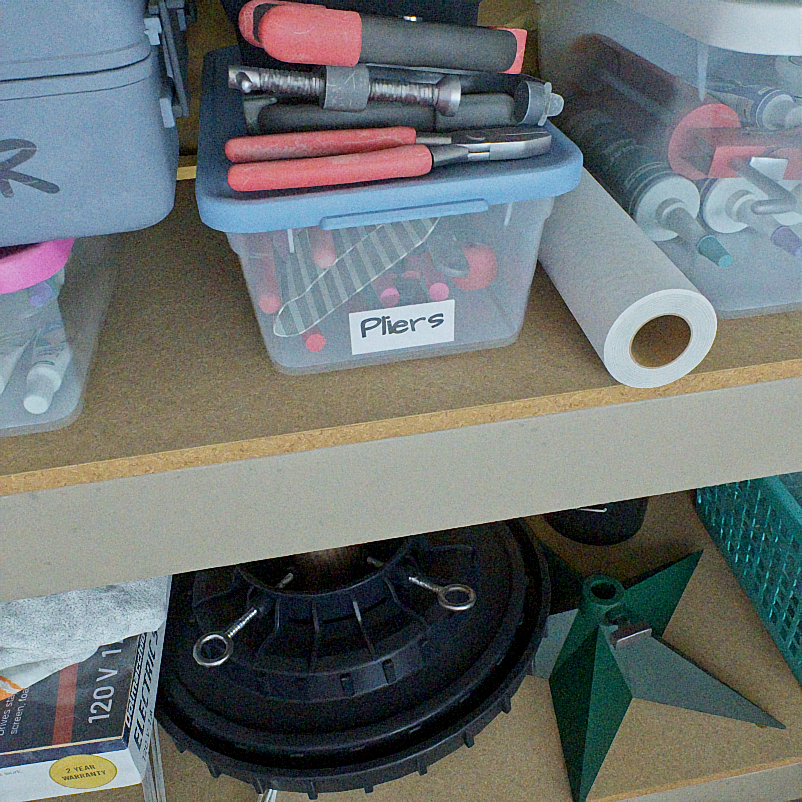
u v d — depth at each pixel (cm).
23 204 34.7
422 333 46.8
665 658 83.4
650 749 79.7
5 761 65.6
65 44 31.2
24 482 41.8
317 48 37.7
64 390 47.5
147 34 34.1
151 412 45.3
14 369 49.6
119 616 71.2
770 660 87.2
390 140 41.9
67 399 45.8
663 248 57.8
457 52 41.5
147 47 33.4
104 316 52.4
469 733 72.8
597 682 81.2
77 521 44.0
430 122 44.7
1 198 34.4
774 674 85.8
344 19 37.7
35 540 44.3
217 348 50.5
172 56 35.6
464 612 81.3
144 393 46.8
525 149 41.6
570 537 102.1
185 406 45.6
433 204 39.4
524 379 46.2
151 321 53.6
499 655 77.7
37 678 69.5
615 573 98.0
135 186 35.3
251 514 46.0
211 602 83.9
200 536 46.3
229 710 76.3
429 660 77.6
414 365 47.9
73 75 31.9
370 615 79.2
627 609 87.5
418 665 77.2
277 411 44.8
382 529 48.7
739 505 90.8
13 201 34.5
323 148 42.0
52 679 70.1
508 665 80.3
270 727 74.1
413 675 76.6
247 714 75.6
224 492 44.7
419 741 73.3
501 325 51.2
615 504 96.5
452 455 46.1
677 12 41.9
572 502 50.3
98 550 45.5
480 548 90.5
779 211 46.2
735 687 84.8
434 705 73.5
